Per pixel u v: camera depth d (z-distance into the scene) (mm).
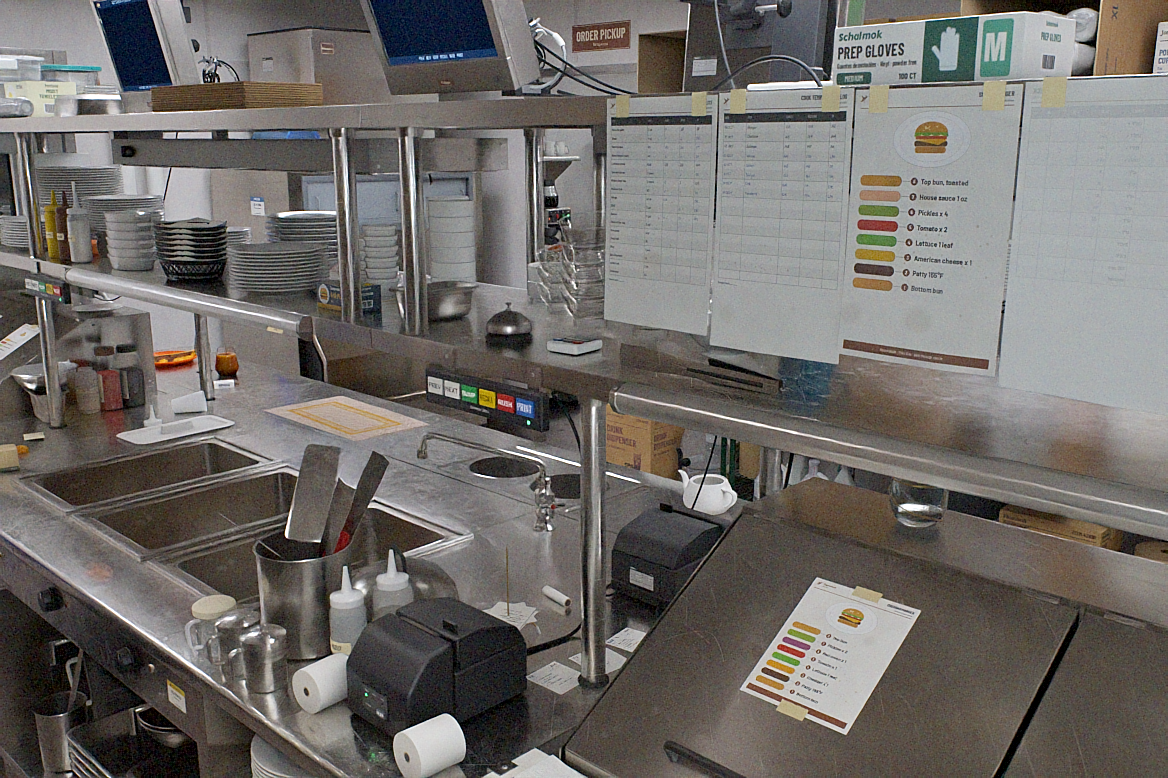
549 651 1894
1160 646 1332
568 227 7698
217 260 2670
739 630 1590
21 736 2965
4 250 3445
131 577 2216
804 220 1324
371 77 5438
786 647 1535
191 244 2637
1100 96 1066
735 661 1549
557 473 3030
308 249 2518
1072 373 1123
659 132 1462
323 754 1579
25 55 4346
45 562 2298
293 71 5327
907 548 1602
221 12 5610
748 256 1389
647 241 1504
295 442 3196
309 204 5221
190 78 2919
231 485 2805
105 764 2683
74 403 3656
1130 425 1334
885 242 1250
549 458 3172
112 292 2780
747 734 1447
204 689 1807
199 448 3169
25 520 2548
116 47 3065
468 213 2368
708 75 2257
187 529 2735
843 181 1280
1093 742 1268
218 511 2790
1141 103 1041
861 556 1616
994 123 1143
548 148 7180
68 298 3020
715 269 1430
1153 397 1066
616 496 2849
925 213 1211
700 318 1454
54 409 3342
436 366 5726
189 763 2565
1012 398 1472
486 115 1701
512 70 1924
